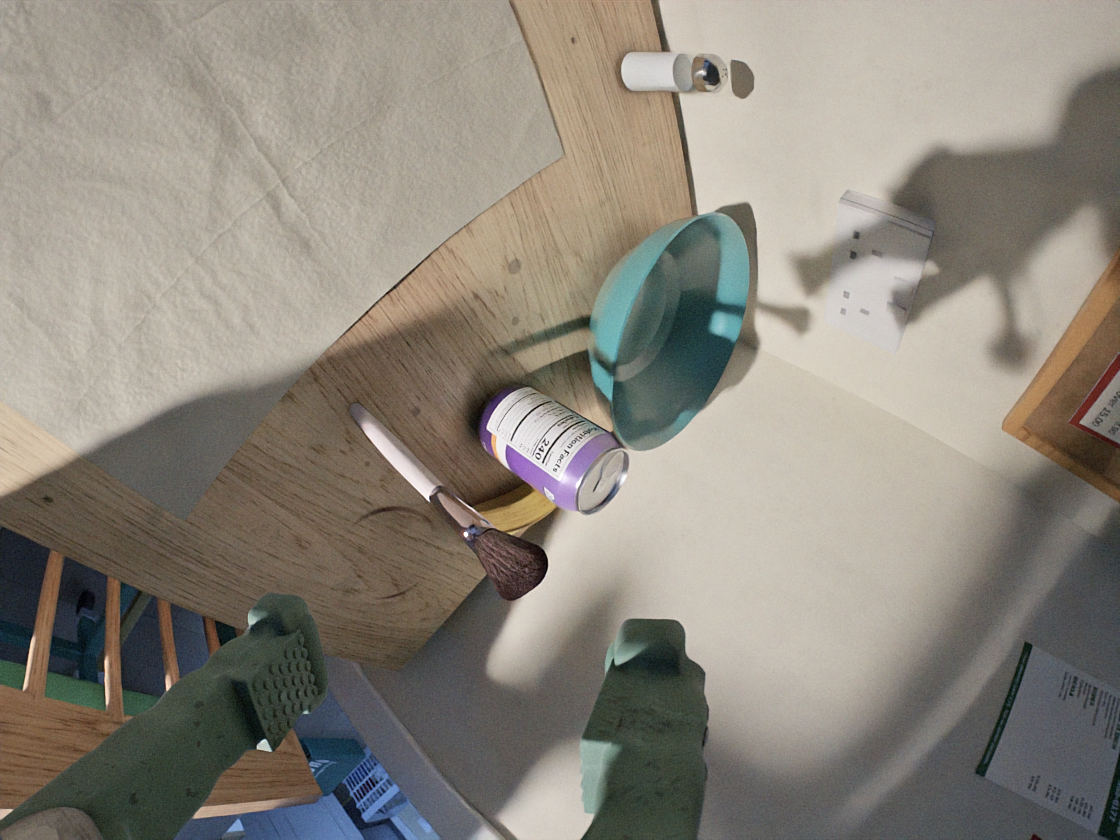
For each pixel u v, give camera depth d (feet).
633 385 1.605
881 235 0.974
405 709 1.459
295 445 0.830
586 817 1.109
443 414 1.111
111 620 0.695
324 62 0.505
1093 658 0.771
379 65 0.573
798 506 1.499
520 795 1.196
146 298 0.481
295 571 0.946
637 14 0.870
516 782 1.227
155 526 0.623
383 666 1.366
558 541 1.696
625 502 1.708
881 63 0.672
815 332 1.587
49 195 0.296
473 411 1.184
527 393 1.162
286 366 0.744
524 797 1.190
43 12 0.187
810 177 1.100
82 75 0.258
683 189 1.394
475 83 0.723
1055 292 0.709
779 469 1.596
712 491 1.632
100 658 2.167
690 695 0.255
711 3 0.816
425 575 1.330
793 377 1.786
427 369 1.012
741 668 1.266
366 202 0.711
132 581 0.602
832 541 1.392
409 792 1.224
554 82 0.847
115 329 0.456
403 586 1.275
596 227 1.192
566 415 1.094
